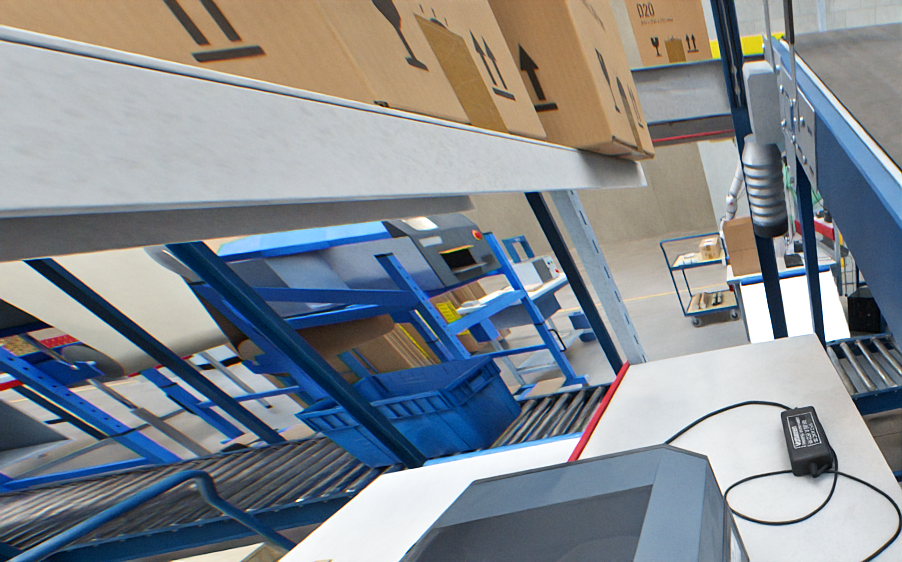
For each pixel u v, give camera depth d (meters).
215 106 0.115
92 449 3.317
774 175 1.005
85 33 0.162
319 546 0.780
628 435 0.615
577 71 0.354
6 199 0.079
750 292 2.406
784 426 0.526
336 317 1.857
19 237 0.235
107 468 2.090
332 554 0.756
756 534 0.412
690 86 1.020
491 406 1.775
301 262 1.795
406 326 3.616
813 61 0.738
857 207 0.476
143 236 0.284
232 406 1.907
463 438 1.678
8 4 0.155
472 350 4.413
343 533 0.805
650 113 1.038
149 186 0.099
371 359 3.349
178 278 2.202
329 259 1.852
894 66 0.683
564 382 3.118
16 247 0.234
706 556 0.228
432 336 2.806
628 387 0.770
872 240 0.446
